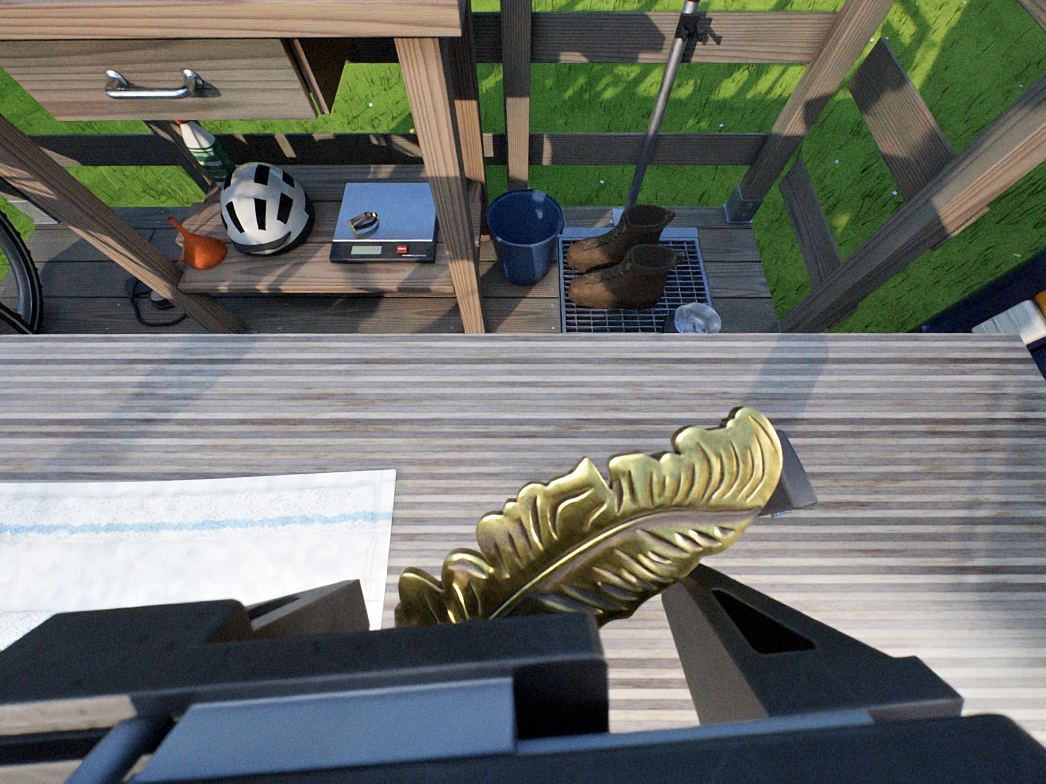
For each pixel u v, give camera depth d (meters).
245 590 0.211
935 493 0.233
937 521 0.227
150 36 0.479
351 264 0.999
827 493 0.233
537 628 0.052
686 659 0.095
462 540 0.224
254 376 0.264
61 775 0.050
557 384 0.261
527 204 1.204
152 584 0.212
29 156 0.682
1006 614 0.209
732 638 0.076
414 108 0.582
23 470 0.240
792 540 0.223
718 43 0.965
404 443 0.246
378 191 1.055
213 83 0.552
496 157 1.241
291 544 0.220
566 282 1.293
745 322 1.227
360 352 0.271
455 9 0.455
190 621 0.058
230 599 0.062
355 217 1.000
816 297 0.976
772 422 0.250
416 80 0.548
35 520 0.225
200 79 0.546
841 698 0.063
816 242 1.066
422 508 0.231
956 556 0.220
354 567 0.215
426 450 0.244
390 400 0.257
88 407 0.256
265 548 0.219
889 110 0.853
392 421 0.251
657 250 1.113
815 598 0.212
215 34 0.477
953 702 0.062
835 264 1.001
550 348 0.271
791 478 0.180
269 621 0.069
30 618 0.206
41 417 0.253
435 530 0.226
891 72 0.848
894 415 0.252
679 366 0.266
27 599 0.209
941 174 0.684
